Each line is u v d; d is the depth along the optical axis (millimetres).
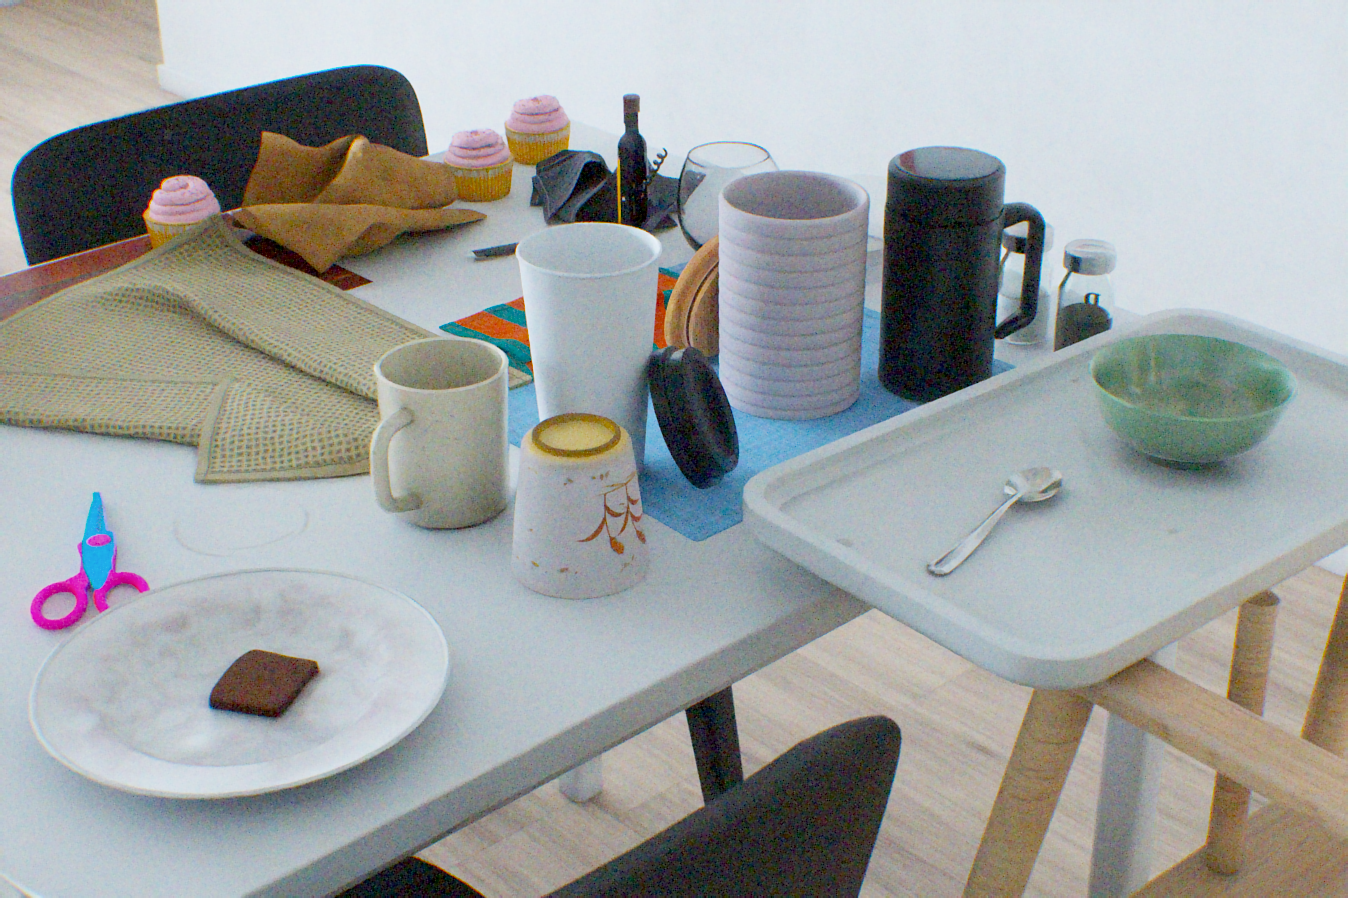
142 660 1100
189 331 1509
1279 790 967
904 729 2366
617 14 3408
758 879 906
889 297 1380
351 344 1467
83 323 1524
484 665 1109
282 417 1344
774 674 2472
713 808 870
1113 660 1027
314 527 1249
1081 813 2222
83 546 1212
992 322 1386
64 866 957
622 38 3418
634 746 2340
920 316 1366
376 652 1099
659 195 1759
